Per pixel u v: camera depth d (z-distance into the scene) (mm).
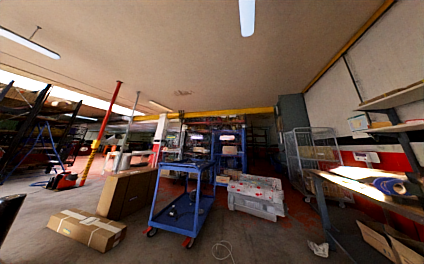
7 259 836
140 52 2022
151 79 2860
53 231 1108
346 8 1292
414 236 1091
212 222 1319
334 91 2004
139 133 13324
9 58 2290
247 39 1706
